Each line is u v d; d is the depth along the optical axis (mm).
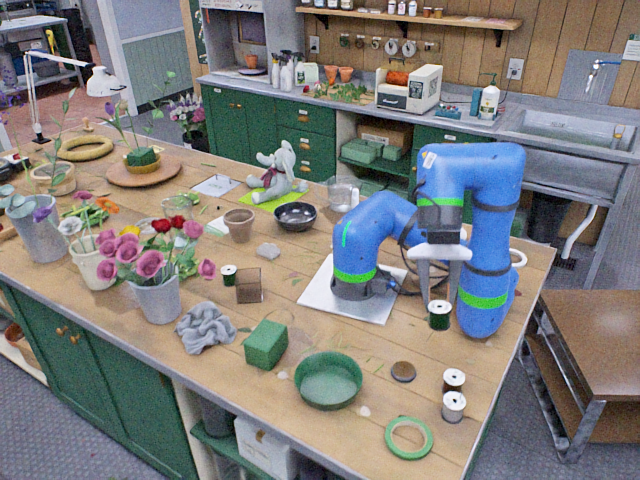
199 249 1736
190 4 4150
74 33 6400
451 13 3078
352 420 1135
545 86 2992
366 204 1453
